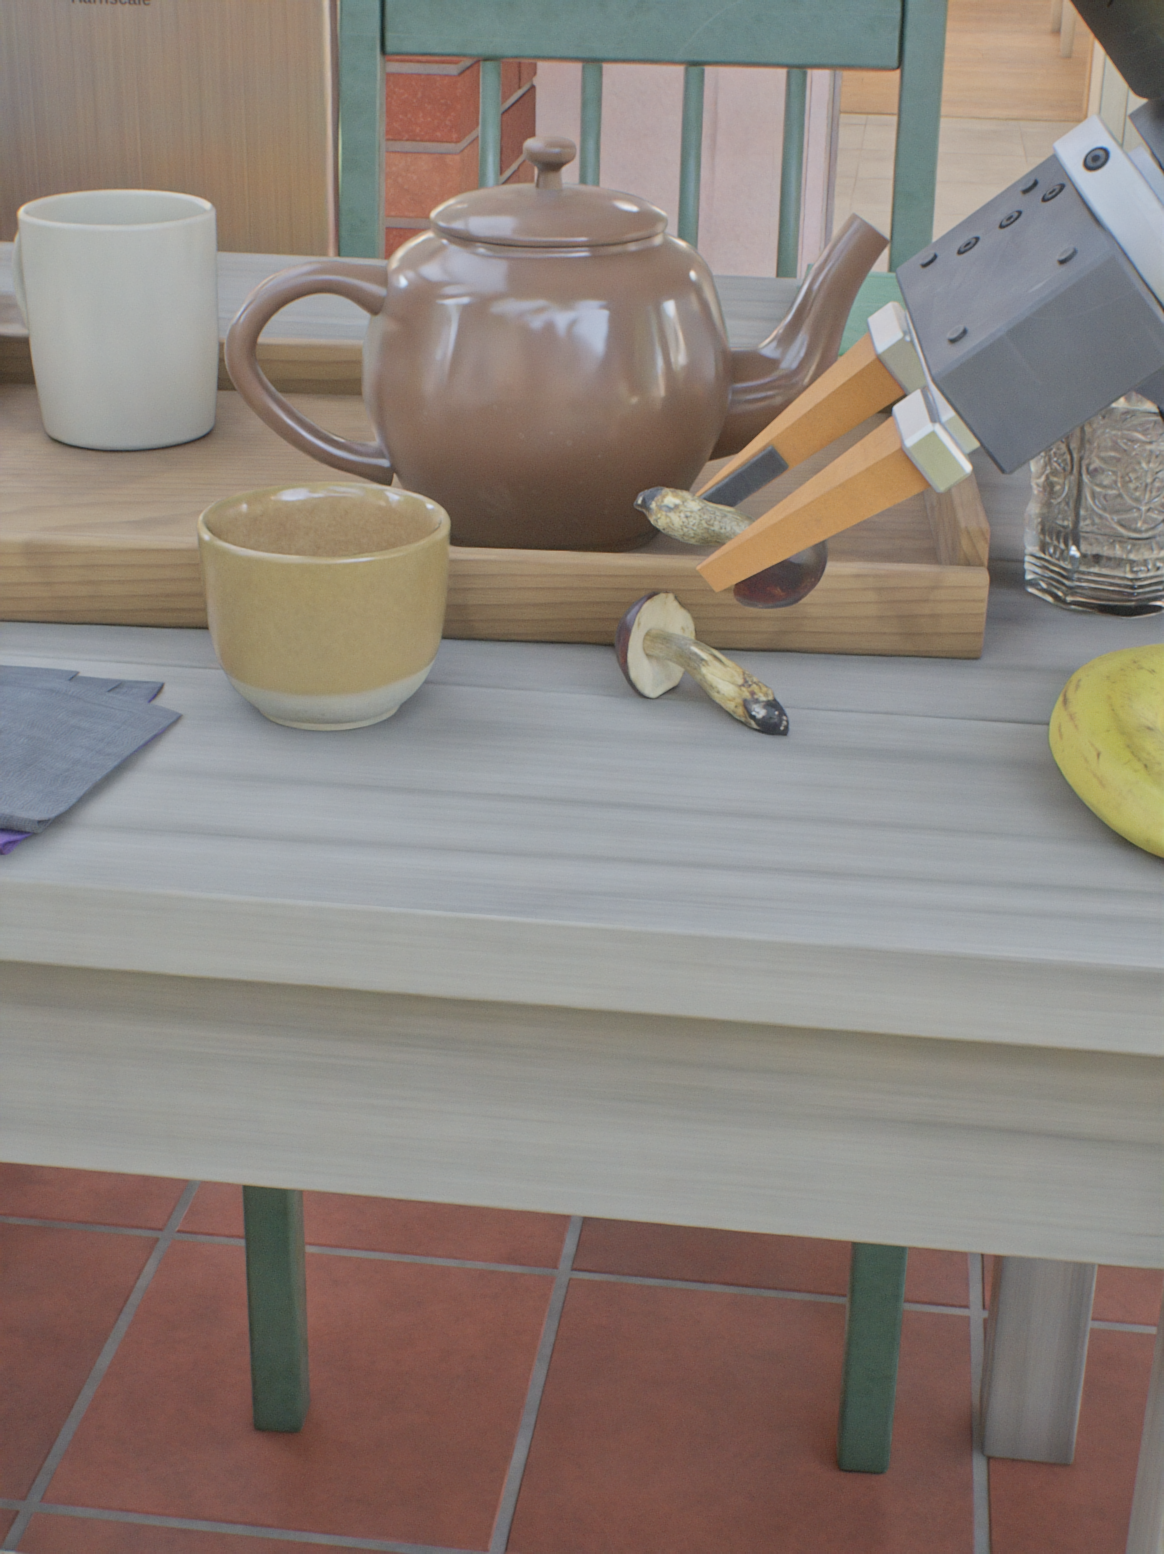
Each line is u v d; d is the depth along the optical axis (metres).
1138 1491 0.801
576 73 3.177
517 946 0.650
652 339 0.849
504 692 0.793
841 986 0.641
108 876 0.664
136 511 0.938
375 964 0.658
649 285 0.850
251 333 0.878
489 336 0.841
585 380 0.841
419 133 2.665
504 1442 1.584
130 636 0.835
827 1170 0.720
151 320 0.988
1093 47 6.699
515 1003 0.658
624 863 0.677
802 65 1.637
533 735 0.760
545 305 0.837
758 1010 0.648
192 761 0.737
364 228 1.684
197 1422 1.598
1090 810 0.715
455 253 0.858
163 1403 1.615
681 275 0.863
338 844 0.685
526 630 0.833
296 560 0.720
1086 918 0.651
